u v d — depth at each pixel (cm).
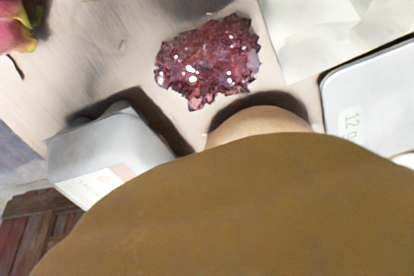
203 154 7.5
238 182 5.7
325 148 5.3
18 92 25.7
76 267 5.2
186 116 26.1
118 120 20.9
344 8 16.8
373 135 24.5
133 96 25.2
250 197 5.2
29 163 166.9
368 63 20.7
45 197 162.5
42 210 154.4
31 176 173.8
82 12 21.6
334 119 23.6
